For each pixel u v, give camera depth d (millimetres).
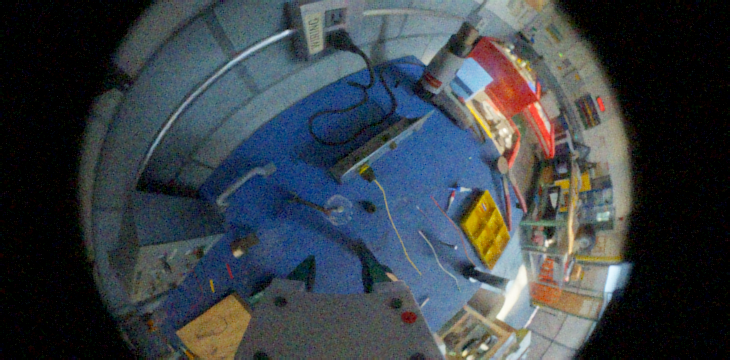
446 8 193
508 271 1263
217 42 87
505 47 409
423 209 307
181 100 109
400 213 301
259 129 299
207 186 269
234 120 234
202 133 190
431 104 349
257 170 254
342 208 291
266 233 272
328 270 274
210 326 191
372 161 300
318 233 282
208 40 74
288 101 305
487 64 482
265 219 276
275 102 279
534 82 428
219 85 149
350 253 282
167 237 109
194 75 99
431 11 191
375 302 62
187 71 85
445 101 308
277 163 293
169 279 146
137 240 53
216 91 153
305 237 279
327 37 159
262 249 267
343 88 331
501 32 396
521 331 429
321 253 278
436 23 261
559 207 1035
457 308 280
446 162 328
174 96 93
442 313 276
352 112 323
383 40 279
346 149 309
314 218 286
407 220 301
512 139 585
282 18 118
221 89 158
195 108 142
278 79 232
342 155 307
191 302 207
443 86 276
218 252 252
